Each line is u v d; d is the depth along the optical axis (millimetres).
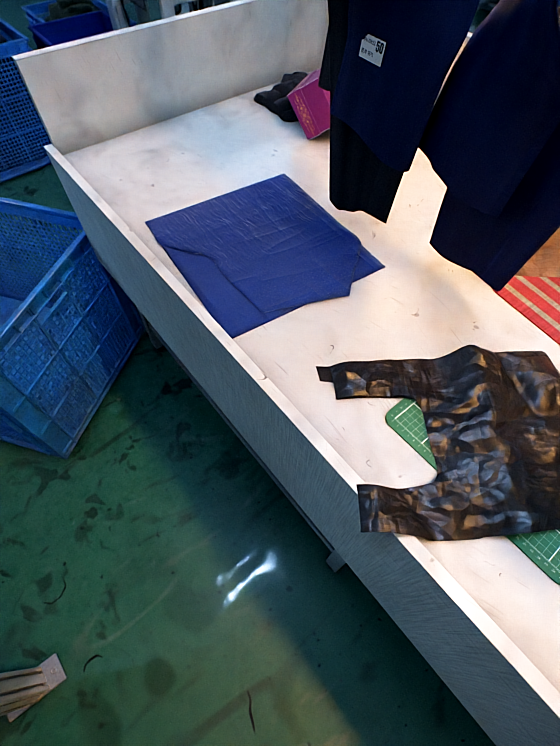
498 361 613
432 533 499
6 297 1613
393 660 1037
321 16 1062
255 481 1269
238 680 1007
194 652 1035
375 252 766
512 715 499
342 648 1047
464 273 742
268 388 582
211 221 795
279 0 969
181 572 1130
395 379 616
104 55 830
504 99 465
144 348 1523
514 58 436
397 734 961
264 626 1068
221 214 807
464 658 525
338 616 1084
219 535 1184
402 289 718
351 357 639
